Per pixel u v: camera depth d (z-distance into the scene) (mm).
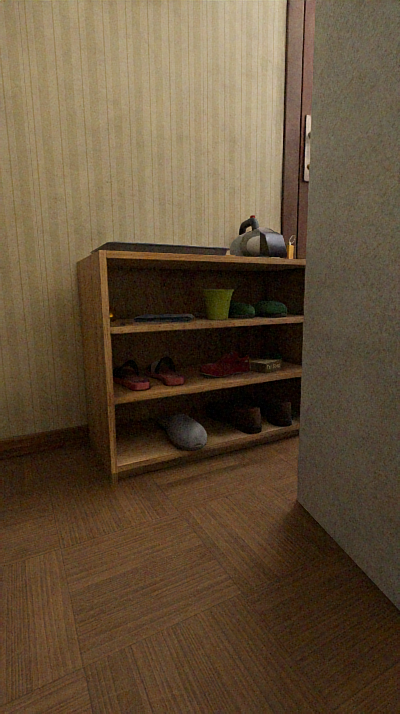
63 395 1086
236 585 571
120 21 1011
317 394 699
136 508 780
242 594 553
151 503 798
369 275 544
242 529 706
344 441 625
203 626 501
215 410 1191
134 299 1124
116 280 1090
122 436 1062
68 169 1004
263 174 1299
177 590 562
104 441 914
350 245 583
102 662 453
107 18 995
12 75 914
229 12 1153
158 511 769
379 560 556
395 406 508
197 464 979
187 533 697
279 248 1024
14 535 697
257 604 535
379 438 542
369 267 543
